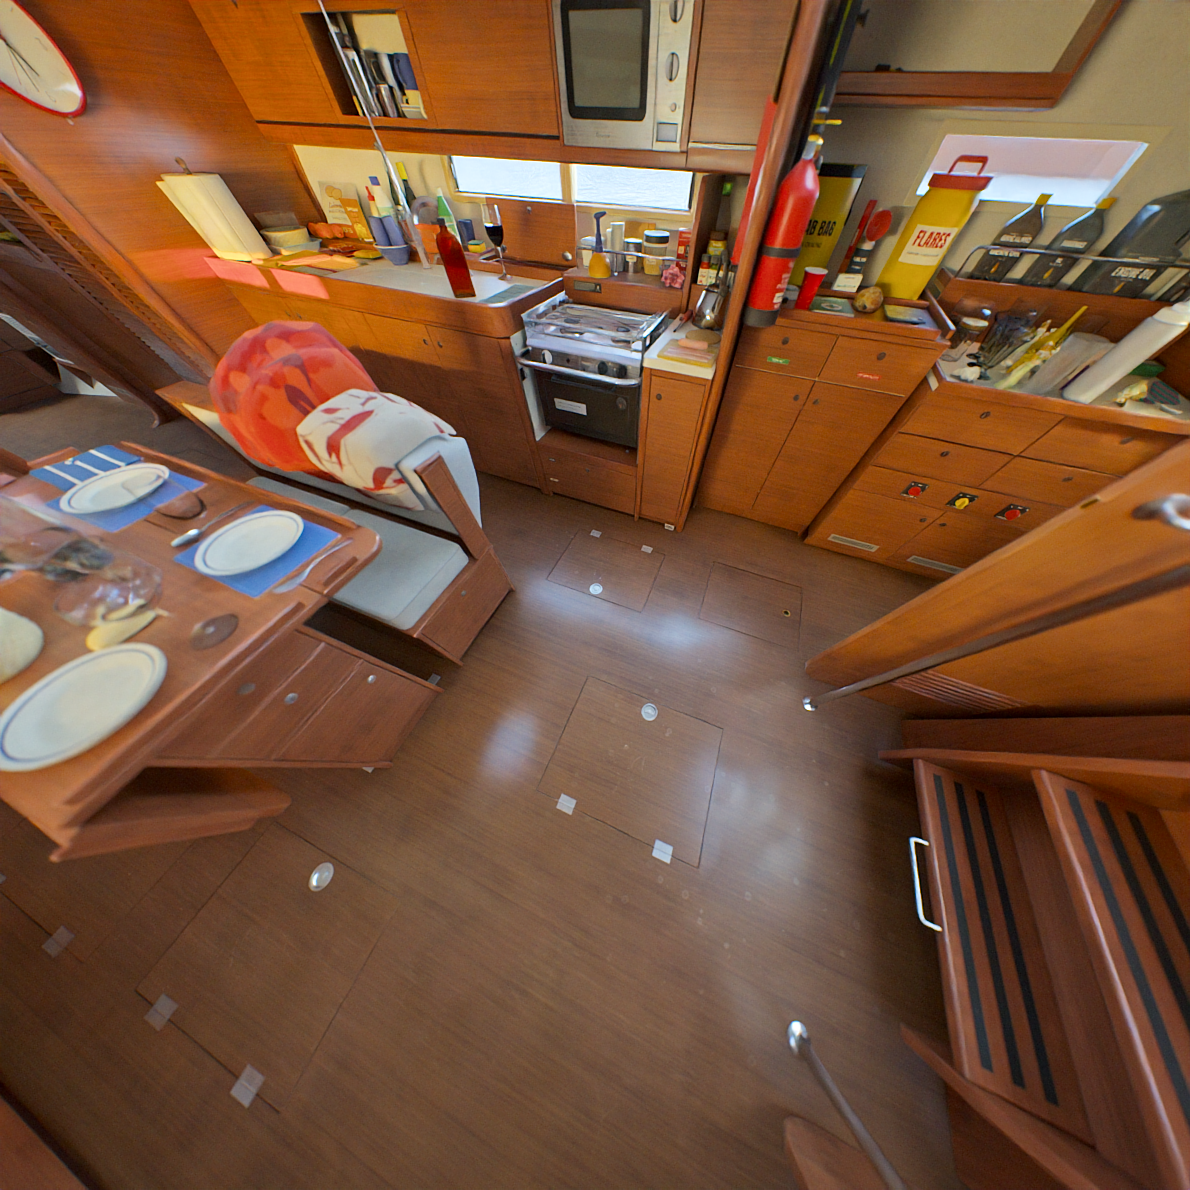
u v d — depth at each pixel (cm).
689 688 126.7
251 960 82.5
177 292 139.0
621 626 141.9
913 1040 70.8
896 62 97.6
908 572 164.8
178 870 92.0
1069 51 85.4
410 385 159.5
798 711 122.8
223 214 132.3
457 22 103.2
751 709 122.7
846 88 94.6
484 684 125.3
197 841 95.7
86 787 44.2
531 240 147.8
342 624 138.5
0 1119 65.0
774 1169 67.8
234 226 135.7
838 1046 77.3
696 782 108.2
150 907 87.5
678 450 133.7
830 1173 60.8
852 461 135.2
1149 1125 46.0
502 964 83.4
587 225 148.8
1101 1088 59.1
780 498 162.6
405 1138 68.6
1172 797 61.7
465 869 93.8
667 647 136.6
